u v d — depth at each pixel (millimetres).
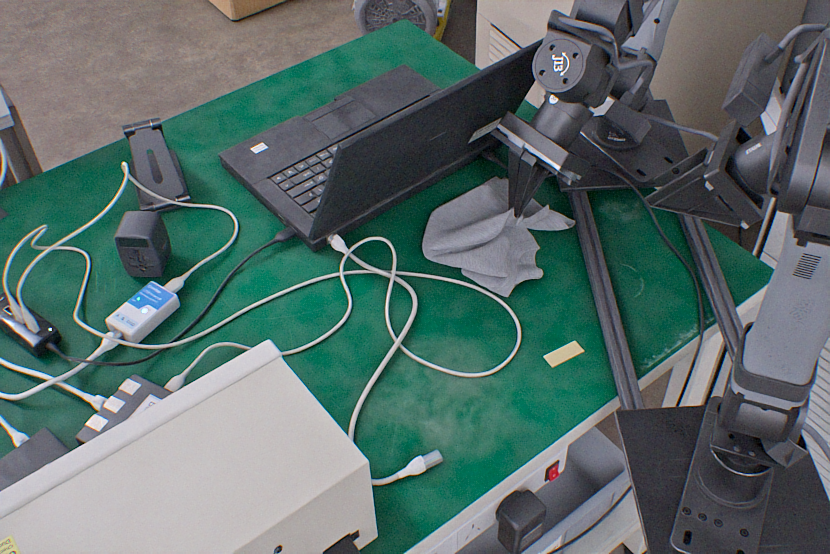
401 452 939
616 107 1093
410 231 1170
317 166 1229
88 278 1121
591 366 1013
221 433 784
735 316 1034
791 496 867
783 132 714
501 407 976
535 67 970
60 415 978
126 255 1088
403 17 2552
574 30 975
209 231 1176
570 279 1106
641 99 1172
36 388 974
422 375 1008
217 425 790
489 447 941
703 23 1816
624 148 1215
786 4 1928
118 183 1246
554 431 954
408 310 1075
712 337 1172
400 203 1208
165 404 803
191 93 2684
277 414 797
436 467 926
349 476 756
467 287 1100
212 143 1305
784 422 774
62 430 964
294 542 761
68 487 750
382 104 1325
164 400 806
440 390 993
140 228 1073
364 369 1015
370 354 1030
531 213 1163
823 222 608
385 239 1123
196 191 1232
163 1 3062
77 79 2745
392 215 1192
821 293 661
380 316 1070
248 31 2920
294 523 743
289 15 2985
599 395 985
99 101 2663
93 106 2647
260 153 1250
